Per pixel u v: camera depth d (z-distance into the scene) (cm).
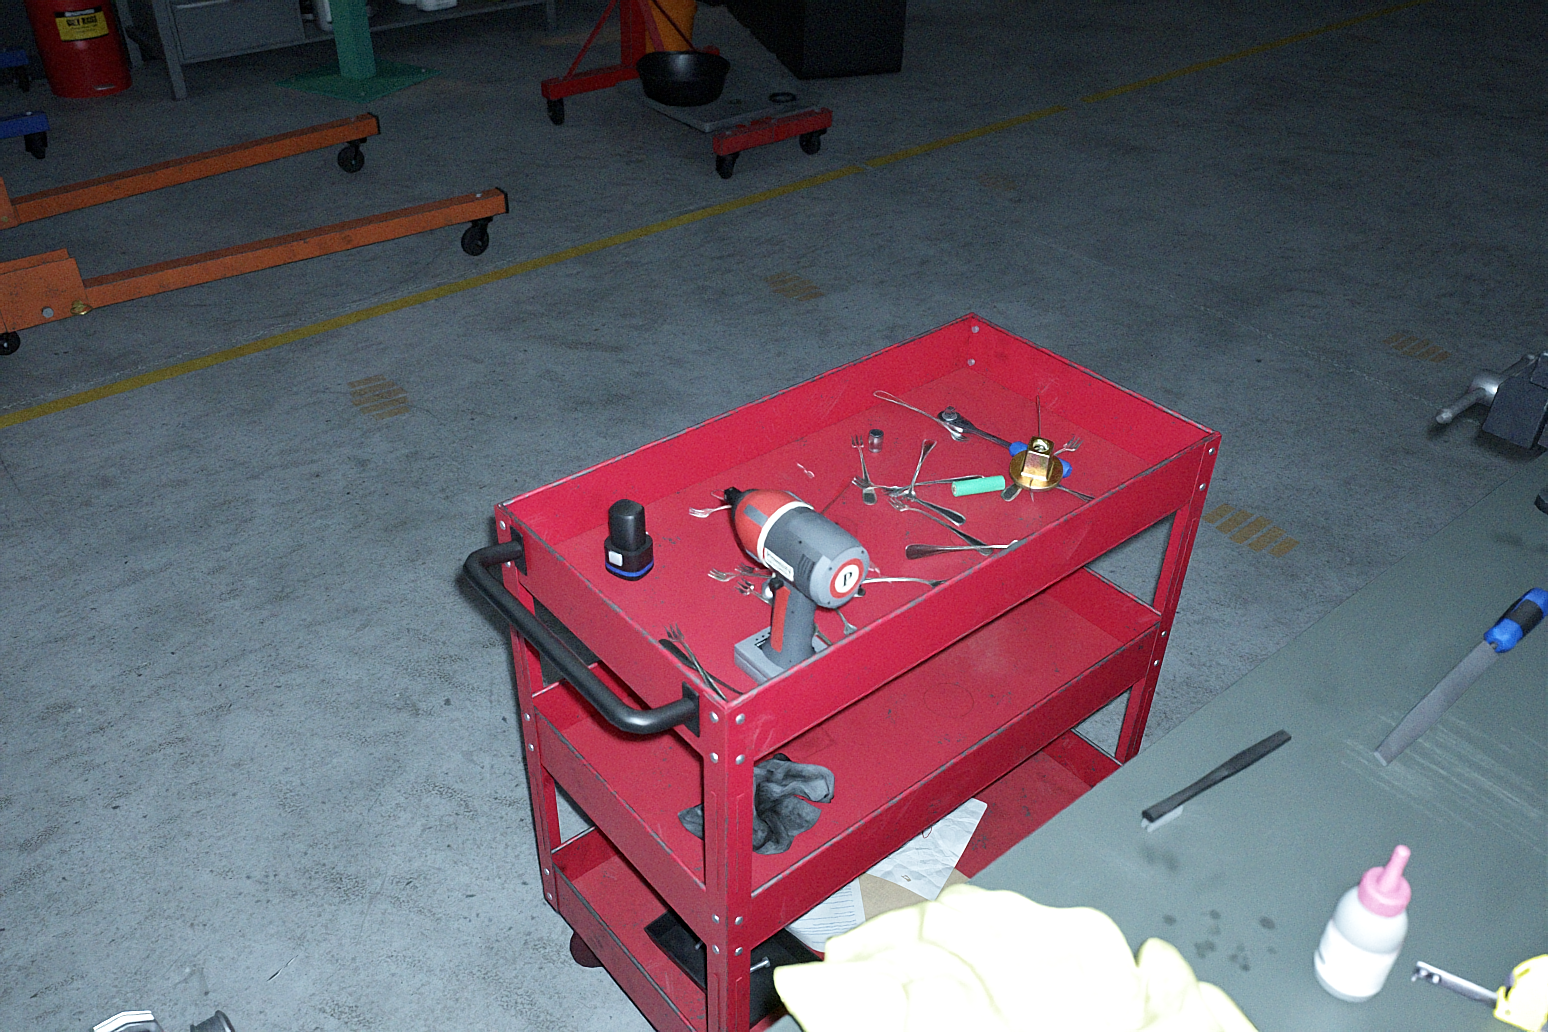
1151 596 258.1
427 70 532.2
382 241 394.0
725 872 126.2
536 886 197.6
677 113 438.8
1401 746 105.0
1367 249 401.1
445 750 220.6
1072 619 182.7
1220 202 431.1
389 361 332.3
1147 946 75.6
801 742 162.1
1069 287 375.1
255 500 280.4
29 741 220.7
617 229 404.4
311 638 243.7
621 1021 179.0
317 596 253.9
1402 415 318.2
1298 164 462.0
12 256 380.9
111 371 325.8
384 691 232.2
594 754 159.9
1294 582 262.6
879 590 141.3
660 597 139.7
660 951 170.3
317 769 216.5
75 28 486.5
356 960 186.4
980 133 483.6
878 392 171.9
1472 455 303.5
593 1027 178.2
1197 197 434.4
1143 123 496.2
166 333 342.9
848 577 115.9
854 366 167.0
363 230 359.9
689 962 168.6
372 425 306.6
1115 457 164.3
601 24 474.7
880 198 429.1
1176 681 237.8
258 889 196.3
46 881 196.9
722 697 126.4
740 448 160.0
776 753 160.5
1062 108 509.4
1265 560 268.6
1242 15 631.6
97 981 182.9
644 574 141.8
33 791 211.6
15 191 422.0
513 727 225.3
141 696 230.2
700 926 137.2
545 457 296.4
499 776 215.9
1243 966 88.5
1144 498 148.3
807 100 452.5
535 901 195.3
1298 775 103.1
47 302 319.3
